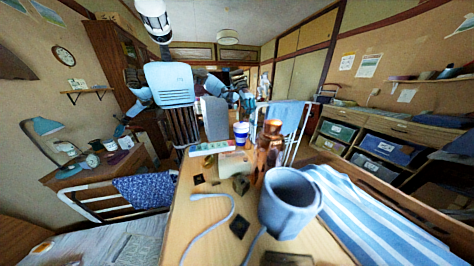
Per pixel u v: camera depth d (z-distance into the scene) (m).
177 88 0.644
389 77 1.034
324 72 1.834
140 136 1.139
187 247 0.205
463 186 0.764
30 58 0.521
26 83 0.500
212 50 3.309
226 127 1.790
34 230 0.431
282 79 2.971
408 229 0.347
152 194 0.599
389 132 0.926
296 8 1.675
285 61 2.744
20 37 0.500
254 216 0.262
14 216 0.420
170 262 0.186
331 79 1.754
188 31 2.449
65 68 0.684
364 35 1.232
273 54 3.081
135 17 1.693
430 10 0.810
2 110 0.429
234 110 4.745
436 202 0.577
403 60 0.977
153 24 0.465
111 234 0.481
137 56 1.252
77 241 0.442
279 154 0.246
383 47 1.097
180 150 0.861
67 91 0.653
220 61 3.495
